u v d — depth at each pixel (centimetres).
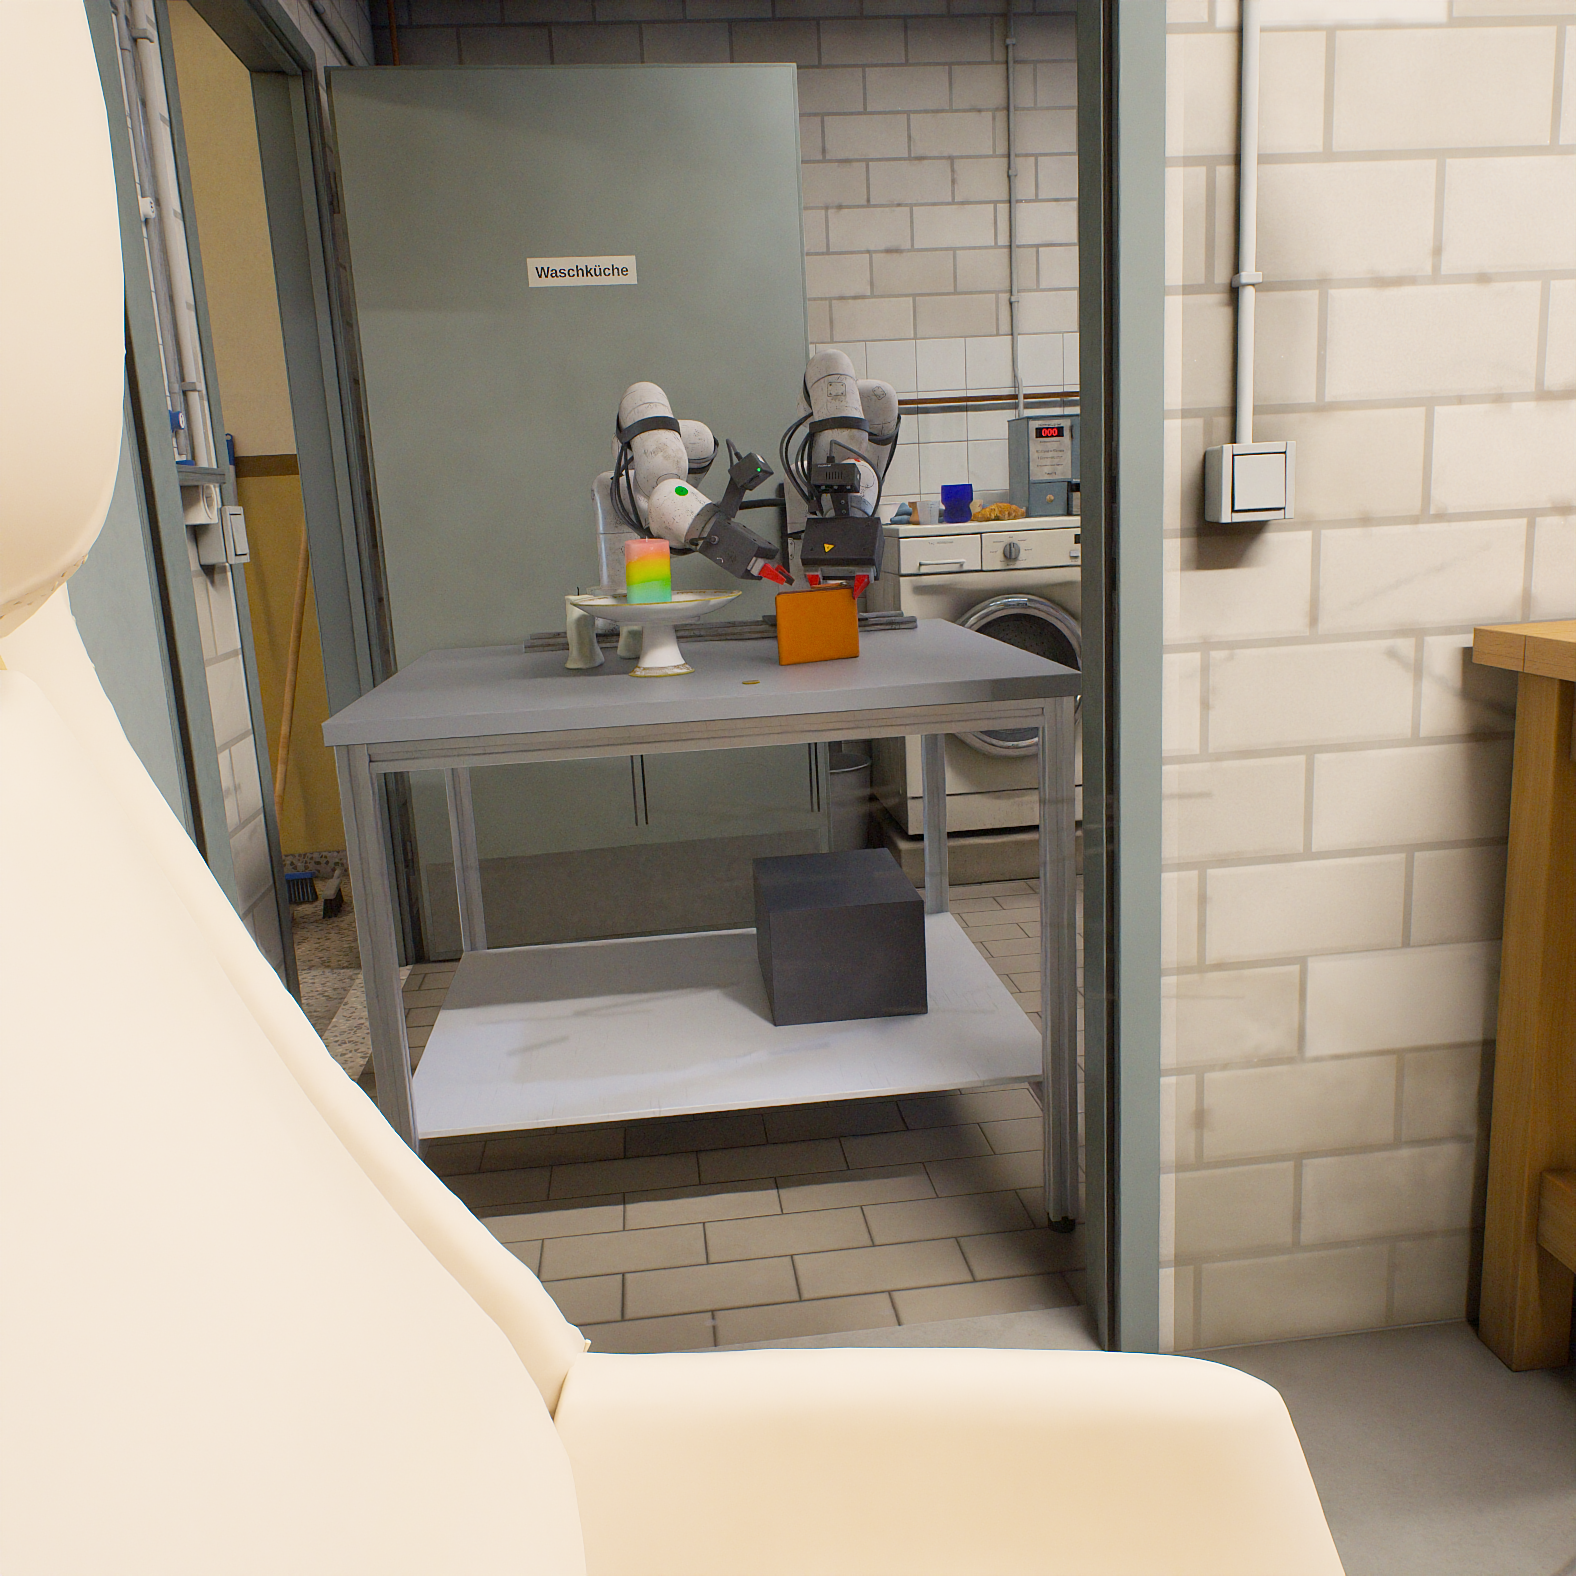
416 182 292.5
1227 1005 157.7
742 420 313.4
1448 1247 167.6
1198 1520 65.7
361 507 305.0
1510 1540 135.1
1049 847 182.7
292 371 297.6
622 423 219.3
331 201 293.1
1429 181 141.1
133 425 133.3
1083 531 155.9
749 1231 199.8
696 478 233.3
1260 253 140.7
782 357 312.0
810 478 216.4
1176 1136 160.5
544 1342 63.1
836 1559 66.8
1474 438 147.2
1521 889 151.5
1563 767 144.7
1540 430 147.8
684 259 304.4
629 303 304.4
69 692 43.5
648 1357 66.2
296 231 292.0
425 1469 44.8
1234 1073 159.5
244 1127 41.2
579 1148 228.7
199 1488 33.3
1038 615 355.3
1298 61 137.2
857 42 381.8
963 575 355.2
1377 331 143.7
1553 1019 150.8
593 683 193.2
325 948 343.6
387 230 293.4
